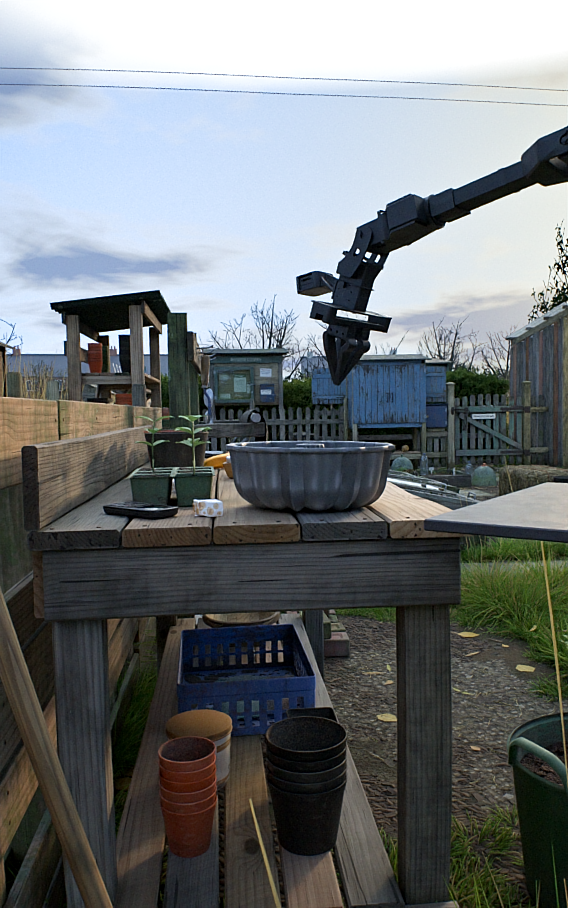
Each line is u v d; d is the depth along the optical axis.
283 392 12.983
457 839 1.636
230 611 0.997
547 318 11.488
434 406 11.227
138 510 1.060
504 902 1.399
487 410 11.354
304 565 1.002
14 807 1.049
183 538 0.979
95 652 1.005
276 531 0.989
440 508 1.115
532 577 3.758
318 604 1.006
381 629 3.223
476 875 1.500
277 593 1.001
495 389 13.413
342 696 2.483
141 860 1.149
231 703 1.587
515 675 2.650
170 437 1.463
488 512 0.804
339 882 1.471
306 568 1.002
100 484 1.412
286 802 1.146
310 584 1.004
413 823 1.057
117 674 2.062
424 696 1.048
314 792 1.135
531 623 3.142
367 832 1.221
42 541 0.964
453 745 2.110
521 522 0.732
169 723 1.395
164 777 1.151
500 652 2.904
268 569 0.998
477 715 2.312
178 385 2.592
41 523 0.969
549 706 2.368
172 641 2.255
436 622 1.044
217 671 1.977
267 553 0.997
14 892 1.058
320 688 1.859
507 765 1.982
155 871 1.120
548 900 1.346
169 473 1.237
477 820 1.716
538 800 1.327
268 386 12.370
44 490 0.988
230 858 1.154
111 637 2.031
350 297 1.080
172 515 1.070
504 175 0.912
